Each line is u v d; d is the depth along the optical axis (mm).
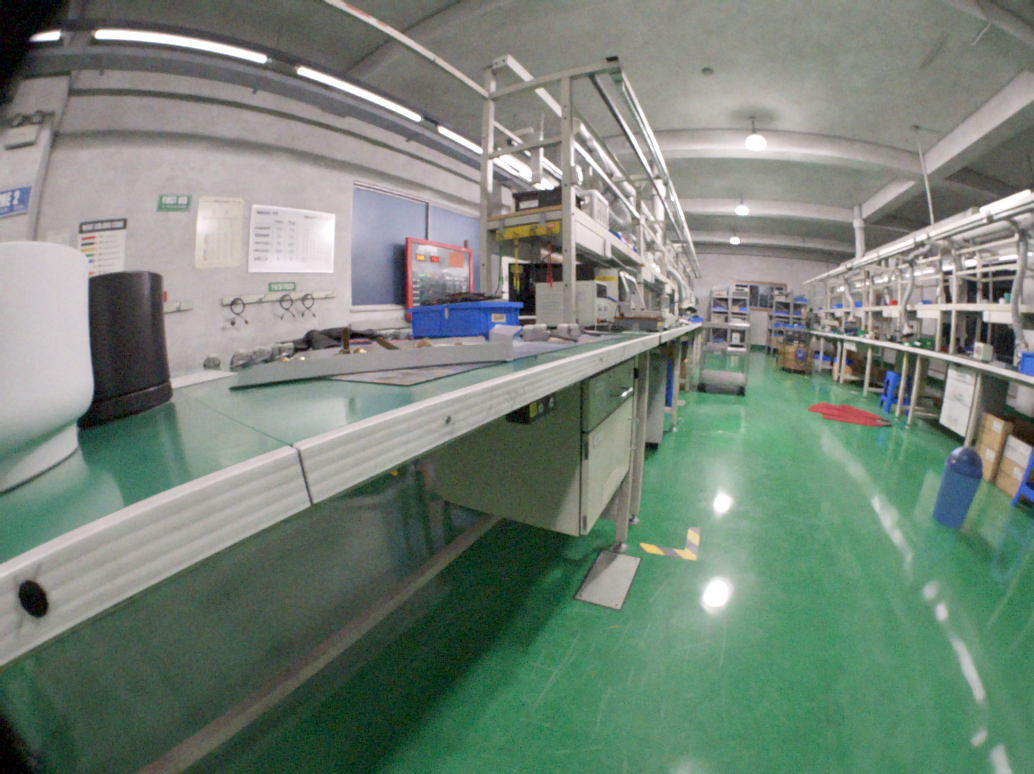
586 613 991
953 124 1426
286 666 649
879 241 6409
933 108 1417
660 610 983
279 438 166
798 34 1429
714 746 518
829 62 1612
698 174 5093
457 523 1487
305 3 1015
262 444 156
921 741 298
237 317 2124
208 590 813
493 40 2033
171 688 394
